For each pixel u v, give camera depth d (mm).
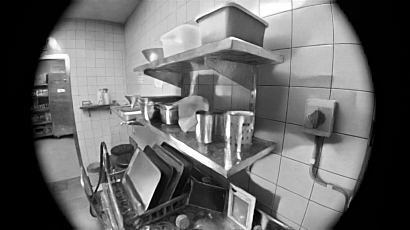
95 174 2176
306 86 537
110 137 2680
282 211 656
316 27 478
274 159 671
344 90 441
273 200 690
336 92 461
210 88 952
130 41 2252
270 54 497
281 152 642
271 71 638
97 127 2516
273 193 688
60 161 2870
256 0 639
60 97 3948
